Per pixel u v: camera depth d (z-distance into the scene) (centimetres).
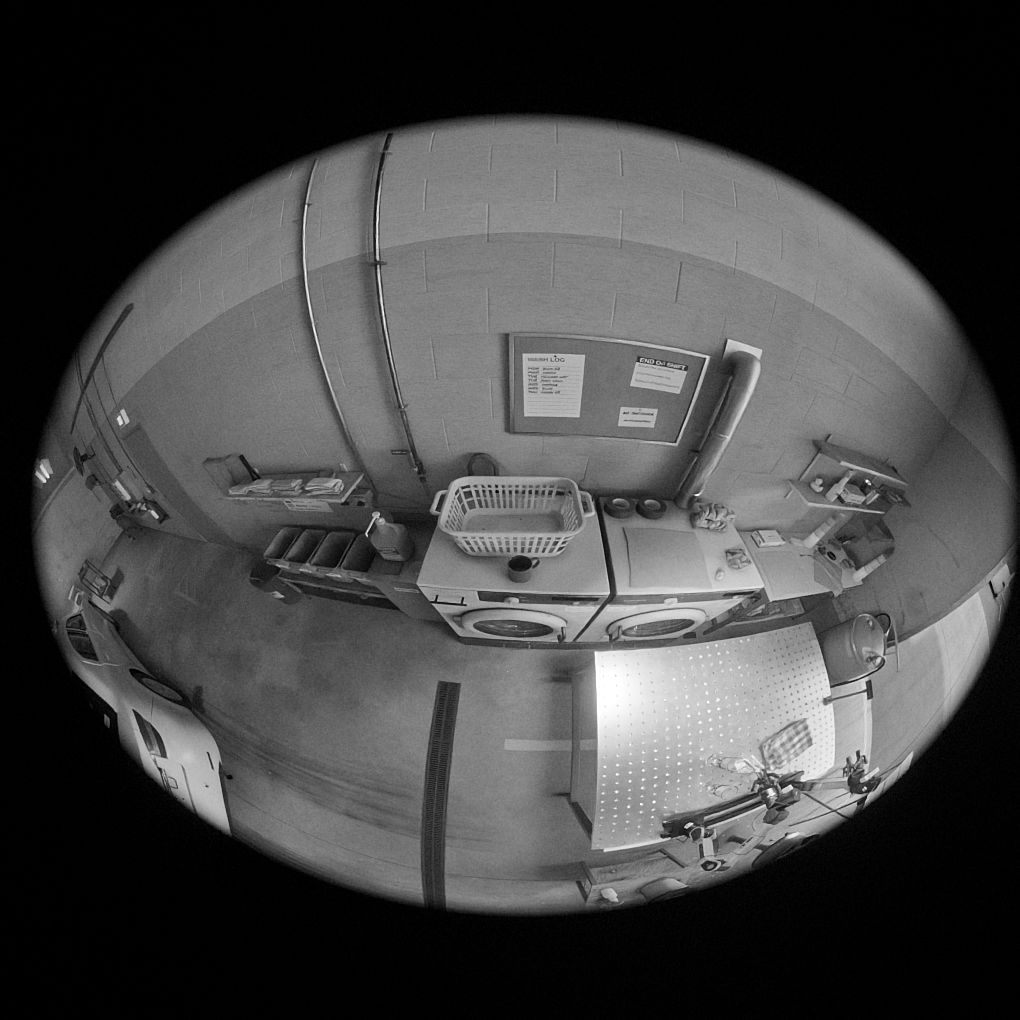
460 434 117.5
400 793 87.7
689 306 64.4
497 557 108.4
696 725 75.1
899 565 111.1
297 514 171.4
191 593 178.5
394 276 59.3
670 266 52.5
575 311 72.5
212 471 122.4
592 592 96.8
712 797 42.8
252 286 45.4
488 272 61.0
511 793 96.9
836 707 99.8
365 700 142.8
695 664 97.9
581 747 125.1
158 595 160.1
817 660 85.3
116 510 171.7
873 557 145.8
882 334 35.9
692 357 79.6
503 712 146.2
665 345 78.9
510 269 60.1
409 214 37.0
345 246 43.8
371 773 97.0
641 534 117.7
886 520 133.3
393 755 112.5
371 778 93.5
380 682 155.7
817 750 42.4
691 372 84.7
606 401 99.6
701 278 53.6
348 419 109.8
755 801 31.9
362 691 147.9
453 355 87.8
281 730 105.4
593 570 104.1
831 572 128.0
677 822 34.3
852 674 75.8
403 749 117.6
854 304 33.1
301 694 135.2
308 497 119.0
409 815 72.3
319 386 94.5
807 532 161.5
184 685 96.1
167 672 95.4
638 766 64.0
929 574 72.5
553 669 171.5
